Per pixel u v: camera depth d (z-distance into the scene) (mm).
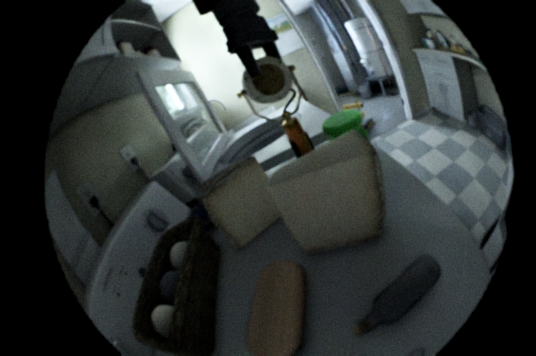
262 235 334
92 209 363
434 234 168
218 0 207
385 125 2174
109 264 235
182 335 138
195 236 283
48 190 120
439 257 142
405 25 1278
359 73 3398
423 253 161
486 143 896
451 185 1012
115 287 212
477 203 728
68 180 274
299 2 2509
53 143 176
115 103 591
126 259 285
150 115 870
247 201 314
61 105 146
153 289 240
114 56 302
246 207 316
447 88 1279
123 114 645
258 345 131
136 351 122
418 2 700
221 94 1687
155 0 643
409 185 250
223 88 1660
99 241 349
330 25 2960
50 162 160
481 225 602
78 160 340
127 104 685
